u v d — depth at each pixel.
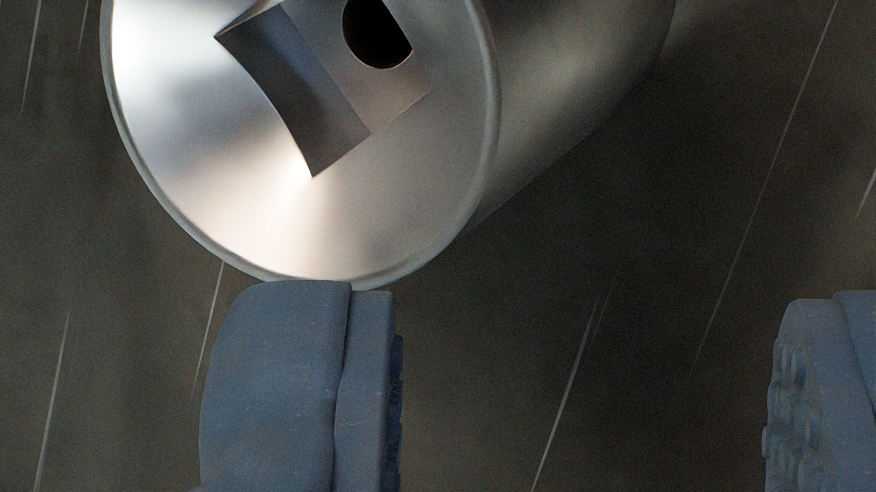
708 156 0.251
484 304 0.275
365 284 0.222
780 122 0.246
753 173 0.250
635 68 0.241
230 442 0.156
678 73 0.249
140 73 0.226
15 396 0.320
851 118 0.241
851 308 0.164
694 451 0.269
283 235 0.228
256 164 0.228
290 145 0.228
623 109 0.254
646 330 0.265
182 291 0.297
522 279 0.270
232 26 0.228
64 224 0.302
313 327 0.162
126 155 0.291
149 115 0.228
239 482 0.146
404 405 0.287
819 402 0.155
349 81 0.236
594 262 0.265
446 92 0.213
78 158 0.296
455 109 0.213
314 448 0.150
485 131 0.208
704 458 0.269
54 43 0.289
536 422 0.279
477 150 0.210
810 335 0.162
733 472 0.268
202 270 0.294
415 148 0.219
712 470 0.269
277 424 0.154
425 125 0.217
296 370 0.158
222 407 0.160
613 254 0.263
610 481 0.277
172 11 0.224
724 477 0.269
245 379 0.159
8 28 0.292
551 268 0.268
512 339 0.275
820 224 0.249
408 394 0.286
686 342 0.263
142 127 0.228
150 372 0.306
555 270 0.268
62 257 0.304
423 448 0.289
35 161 0.299
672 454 0.271
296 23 0.236
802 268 0.252
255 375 0.159
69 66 0.290
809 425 0.155
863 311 0.163
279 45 0.233
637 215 0.259
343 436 0.151
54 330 0.311
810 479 0.154
